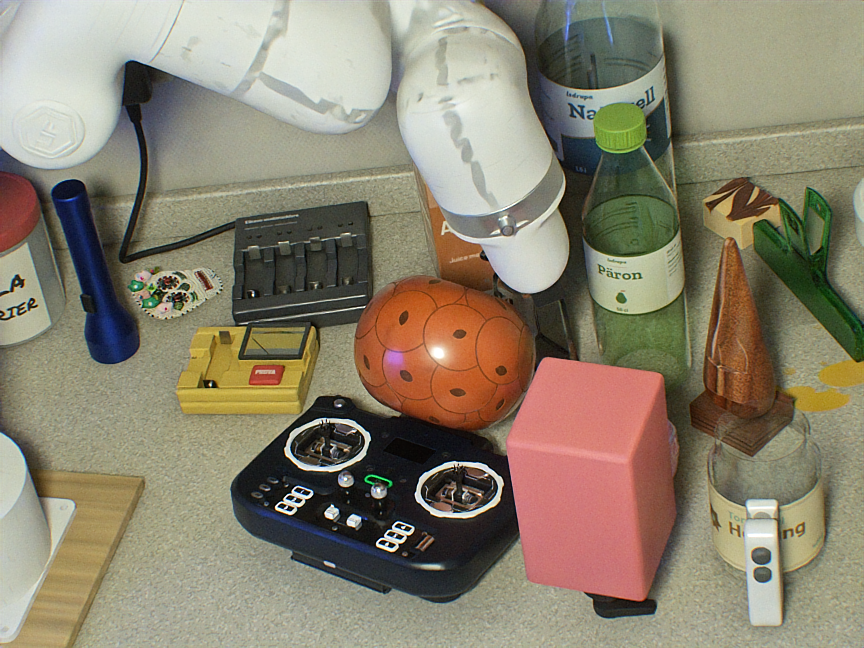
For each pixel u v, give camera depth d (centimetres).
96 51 129.9
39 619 155.2
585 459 135.6
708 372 157.6
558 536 141.1
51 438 170.6
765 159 181.0
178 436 168.8
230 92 132.5
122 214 185.4
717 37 175.7
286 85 131.2
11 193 176.8
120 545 161.1
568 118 164.1
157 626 154.7
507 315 155.9
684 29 175.2
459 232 141.0
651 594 150.7
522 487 139.1
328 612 153.5
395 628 151.6
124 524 161.8
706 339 168.7
